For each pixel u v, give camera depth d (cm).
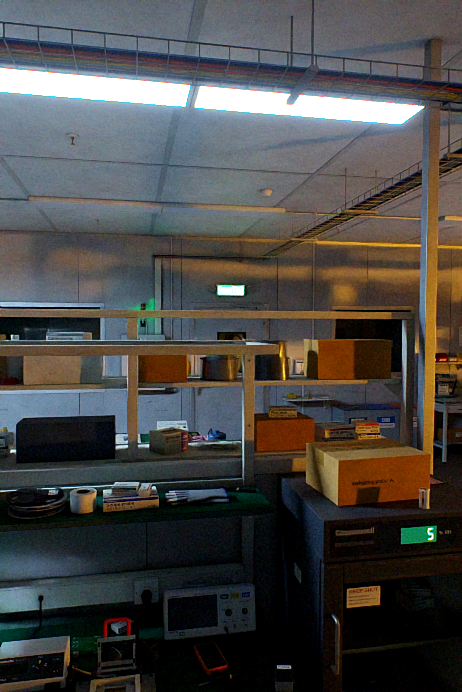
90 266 667.5
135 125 308.8
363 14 198.4
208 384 214.1
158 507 176.8
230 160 373.4
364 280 738.1
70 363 206.5
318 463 184.1
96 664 166.6
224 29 208.7
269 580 212.3
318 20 202.4
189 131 318.1
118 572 200.7
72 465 199.7
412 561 163.3
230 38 215.2
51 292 660.1
